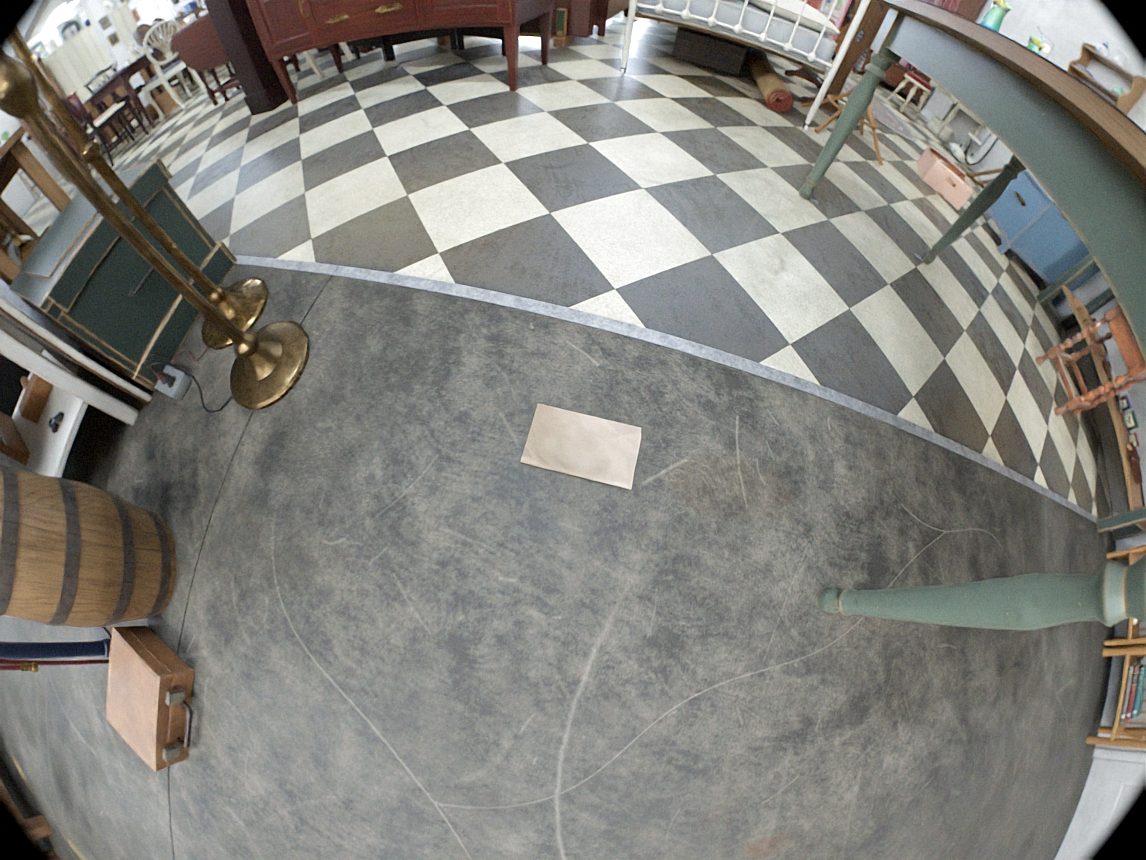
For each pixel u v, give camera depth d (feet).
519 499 2.066
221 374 2.238
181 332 2.280
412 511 2.004
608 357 2.414
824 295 2.796
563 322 2.494
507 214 2.879
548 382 2.329
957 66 0.852
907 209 3.755
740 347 2.512
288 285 2.554
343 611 1.766
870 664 1.734
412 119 3.593
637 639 1.820
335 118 3.732
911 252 3.305
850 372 2.518
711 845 1.303
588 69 4.406
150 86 4.046
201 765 1.175
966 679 1.606
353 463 2.077
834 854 1.155
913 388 2.527
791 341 2.571
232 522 1.869
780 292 2.749
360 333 2.401
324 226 2.816
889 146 4.804
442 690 1.660
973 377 2.674
